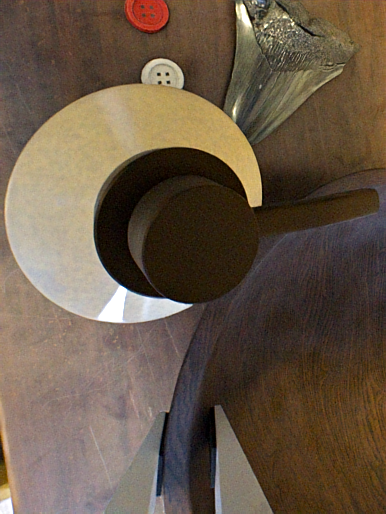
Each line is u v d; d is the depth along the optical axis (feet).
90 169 0.277
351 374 0.892
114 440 0.673
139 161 0.232
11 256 0.604
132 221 0.199
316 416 0.832
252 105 0.777
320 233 0.783
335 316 0.874
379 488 0.809
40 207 0.277
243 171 0.357
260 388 0.756
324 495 0.764
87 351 0.654
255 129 0.796
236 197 0.192
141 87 0.330
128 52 0.697
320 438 0.820
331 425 0.843
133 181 0.230
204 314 0.531
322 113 0.912
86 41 0.663
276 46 0.793
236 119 0.772
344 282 0.887
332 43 0.846
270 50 0.793
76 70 0.654
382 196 0.773
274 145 0.845
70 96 0.649
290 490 0.732
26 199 0.280
